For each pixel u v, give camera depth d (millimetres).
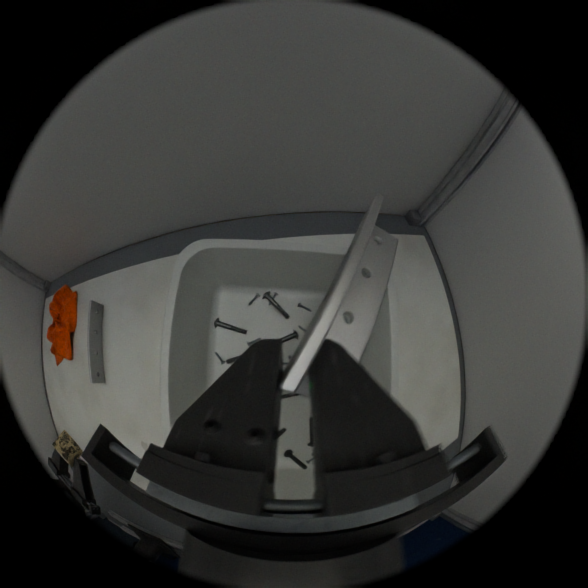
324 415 54
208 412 54
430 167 216
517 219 111
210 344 250
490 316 207
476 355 237
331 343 95
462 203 231
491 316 204
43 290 209
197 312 230
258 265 241
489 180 142
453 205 257
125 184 165
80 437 132
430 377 260
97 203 162
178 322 194
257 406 59
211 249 216
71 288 246
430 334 284
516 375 121
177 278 199
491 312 204
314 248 223
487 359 205
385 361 198
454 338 285
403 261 324
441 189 254
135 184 175
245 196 273
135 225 252
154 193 208
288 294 284
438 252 339
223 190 250
